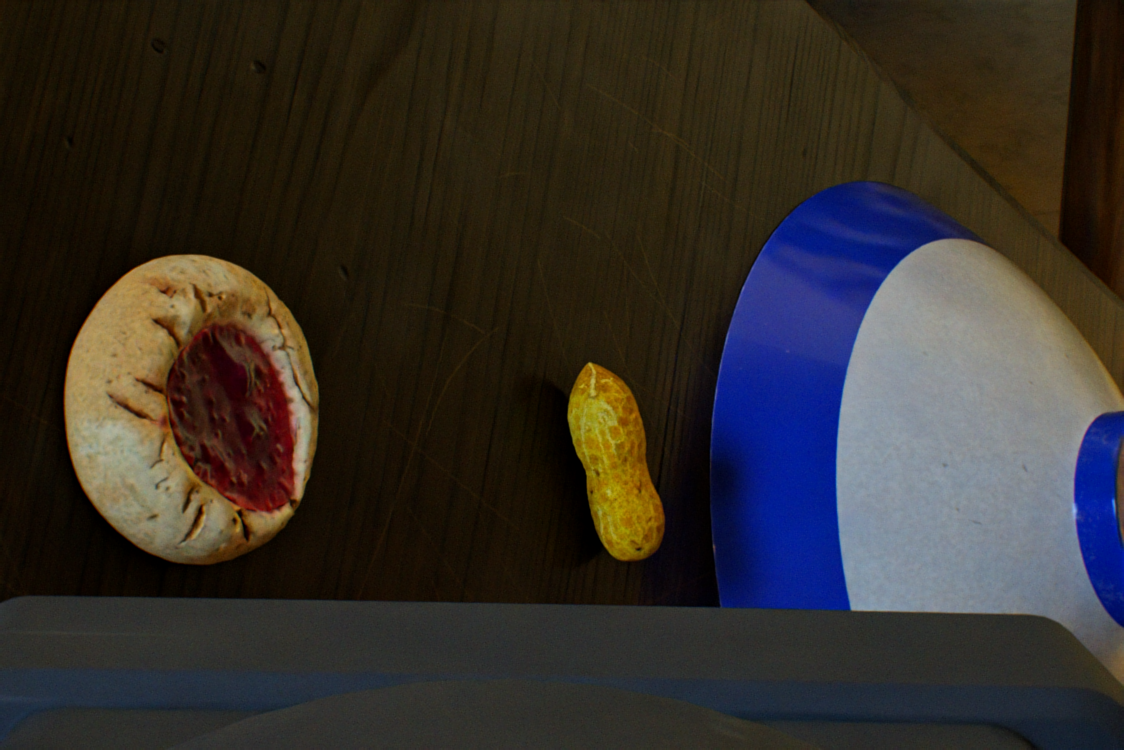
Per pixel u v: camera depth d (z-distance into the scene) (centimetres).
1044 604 64.4
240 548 48.5
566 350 59.3
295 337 49.9
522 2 59.9
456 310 56.4
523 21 59.8
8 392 46.2
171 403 47.4
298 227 52.8
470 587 55.4
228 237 51.2
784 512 62.9
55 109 48.1
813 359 64.3
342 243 53.8
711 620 22.5
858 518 63.0
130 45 49.8
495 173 58.2
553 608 22.8
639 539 58.2
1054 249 79.4
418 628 22.1
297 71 53.5
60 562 46.6
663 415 61.9
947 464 63.9
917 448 63.8
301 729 14.4
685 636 22.0
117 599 22.9
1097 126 101.0
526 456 57.6
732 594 62.6
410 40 56.5
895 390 64.3
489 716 14.2
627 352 61.1
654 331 62.1
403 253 55.3
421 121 56.4
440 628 22.1
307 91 53.6
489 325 57.2
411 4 56.7
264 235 52.0
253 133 52.2
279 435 49.5
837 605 62.8
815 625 22.4
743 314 64.9
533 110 59.6
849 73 71.2
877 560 63.0
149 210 49.6
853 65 71.4
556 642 21.8
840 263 66.4
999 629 22.4
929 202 72.9
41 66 48.0
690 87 64.9
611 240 61.3
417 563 54.2
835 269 66.2
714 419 63.5
